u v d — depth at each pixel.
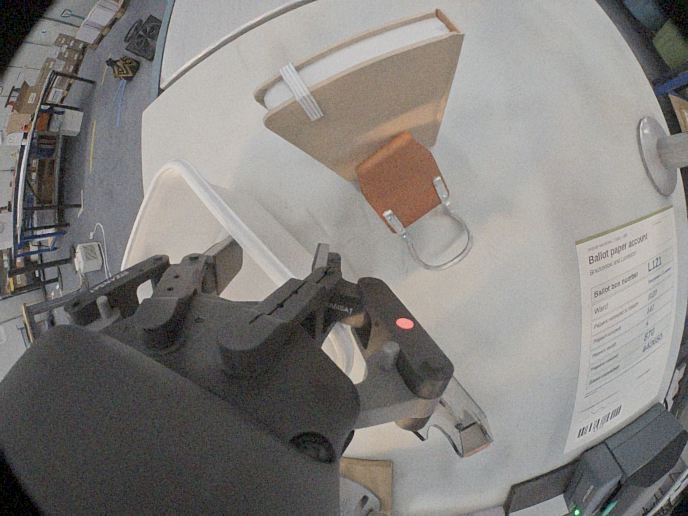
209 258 0.112
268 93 0.079
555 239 0.183
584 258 0.177
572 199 0.173
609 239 0.167
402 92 0.093
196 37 0.219
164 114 0.246
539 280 0.191
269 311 0.068
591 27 0.112
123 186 1.210
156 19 0.758
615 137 0.146
